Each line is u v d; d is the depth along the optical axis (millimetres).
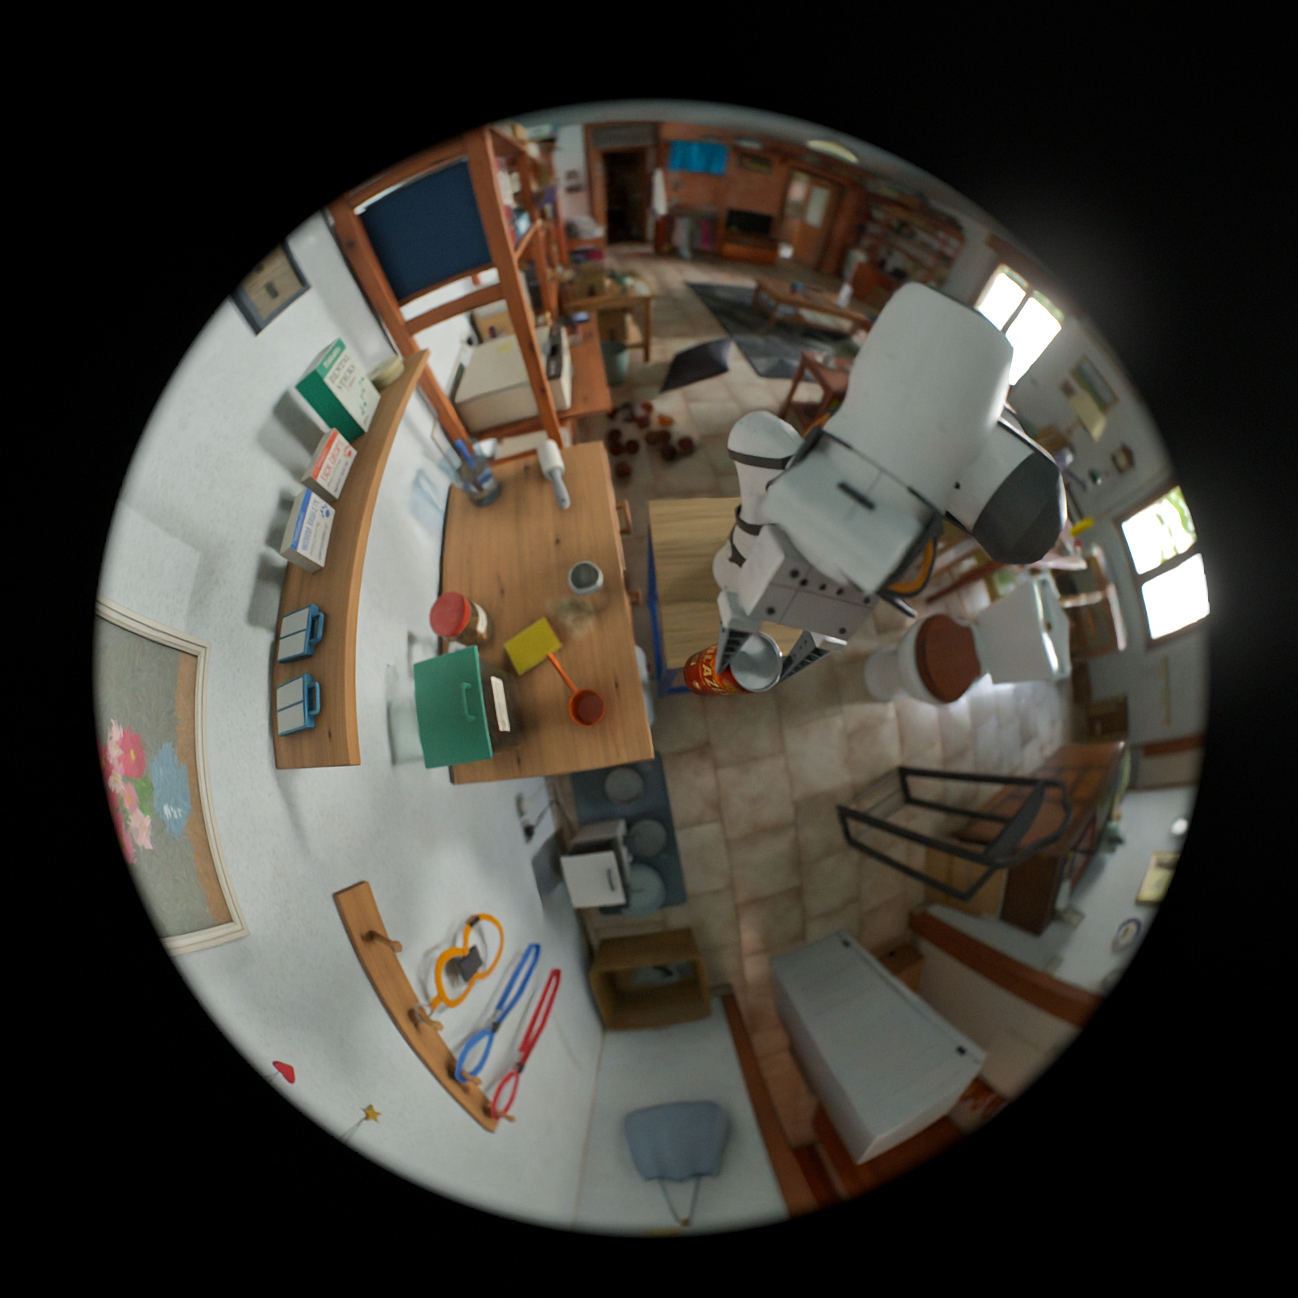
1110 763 598
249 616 207
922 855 1327
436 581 724
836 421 139
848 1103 297
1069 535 898
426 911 428
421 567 656
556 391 764
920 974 997
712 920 1296
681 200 1526
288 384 170
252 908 112
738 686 289
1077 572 1410
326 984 153
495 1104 211
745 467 450
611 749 669
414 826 488
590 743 670
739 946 1268
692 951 1078
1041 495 95
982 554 1142
